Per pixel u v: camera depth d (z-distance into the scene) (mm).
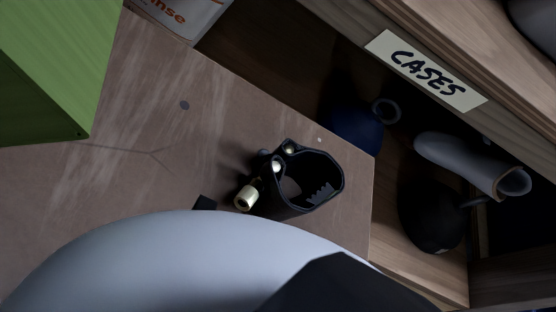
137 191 204
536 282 798
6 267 167
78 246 64
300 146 231
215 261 57
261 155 251
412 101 1014
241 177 238
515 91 419
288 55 834
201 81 245
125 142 209
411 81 428
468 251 1504
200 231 63
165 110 226
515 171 815
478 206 1012
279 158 221
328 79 875
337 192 235
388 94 971
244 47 777
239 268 56
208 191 224
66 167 190
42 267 63
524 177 796
